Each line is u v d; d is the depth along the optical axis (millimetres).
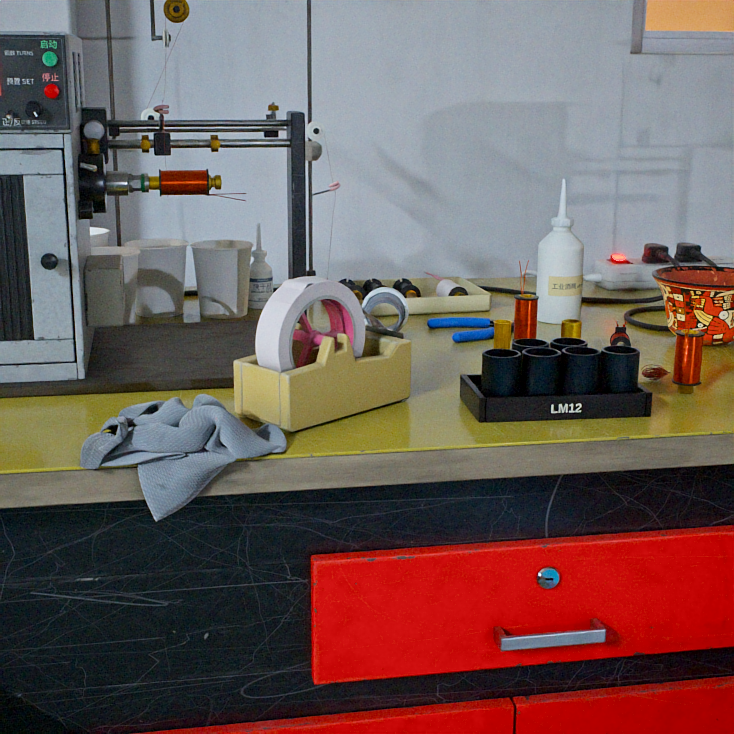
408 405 1081
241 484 941
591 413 1041
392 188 2222
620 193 2309
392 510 1026
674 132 2298
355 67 2152
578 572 1056
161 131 1227
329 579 1012
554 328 1401
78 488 916
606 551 1056
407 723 1063
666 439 1002
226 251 1415
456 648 1052
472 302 1486
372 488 1017
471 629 1050
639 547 1061
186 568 1004
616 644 1083
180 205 2156
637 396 1043
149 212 2149
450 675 1079
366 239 2237
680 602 1084
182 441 919
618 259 1657
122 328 1338
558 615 1063
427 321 1396
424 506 1031
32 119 1047
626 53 2240
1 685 999
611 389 1048
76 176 1108
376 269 2256
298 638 1040
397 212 2235
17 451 946
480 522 1045
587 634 1046
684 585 1080
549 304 1421
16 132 1050
